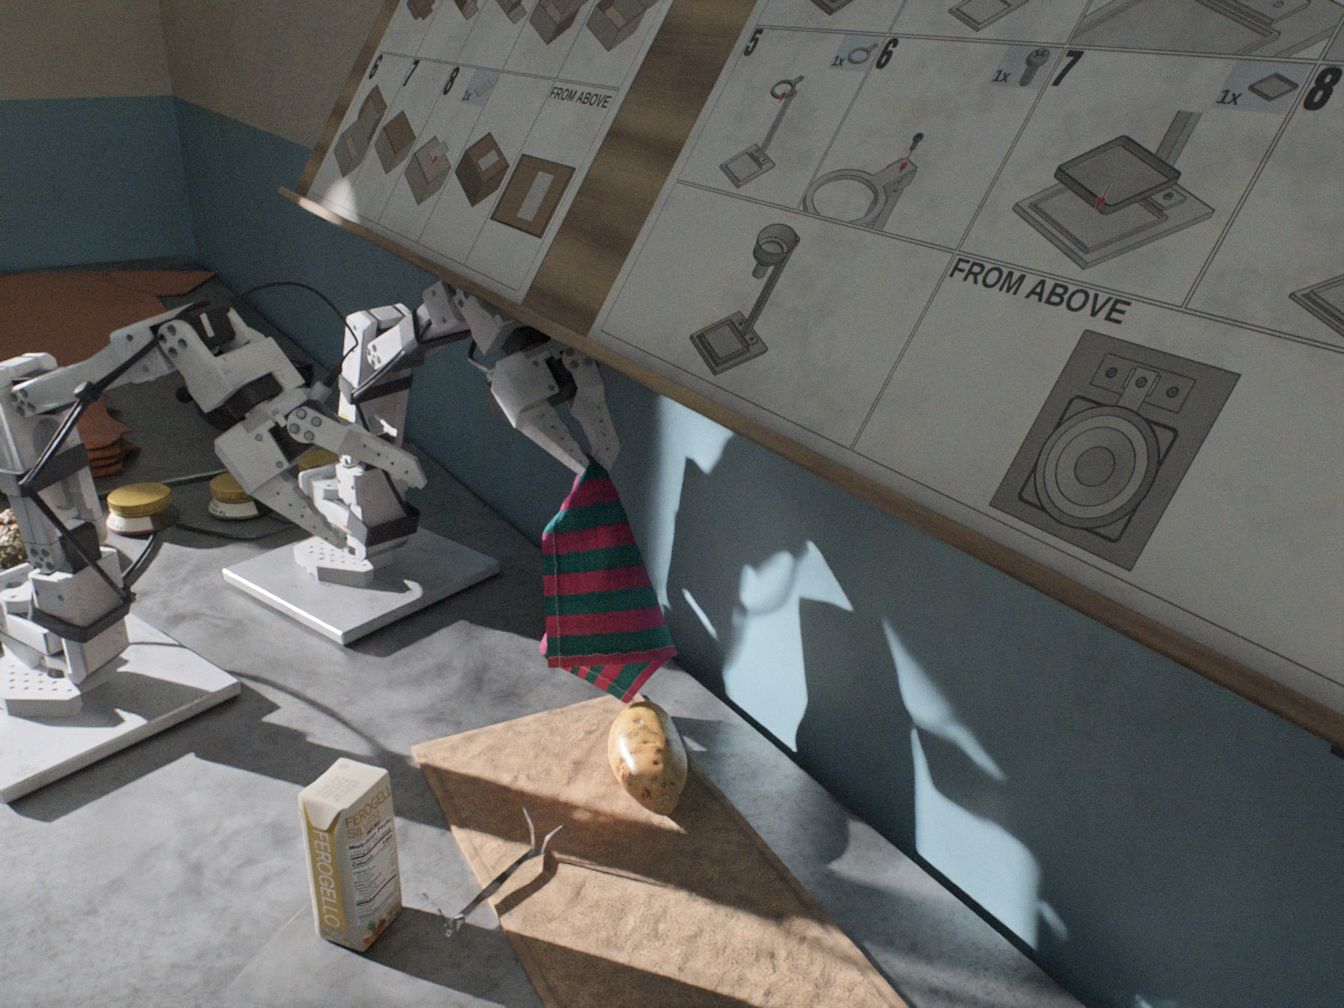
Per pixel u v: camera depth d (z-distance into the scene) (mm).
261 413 717
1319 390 337
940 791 742
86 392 719
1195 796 577
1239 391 354
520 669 946
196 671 905
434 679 929
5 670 874
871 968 658
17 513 788
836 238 505
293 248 1748
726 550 897
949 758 728
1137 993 637
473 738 851
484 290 694
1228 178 379
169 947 667
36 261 2213
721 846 749
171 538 1153
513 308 663
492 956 666
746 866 733
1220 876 575
